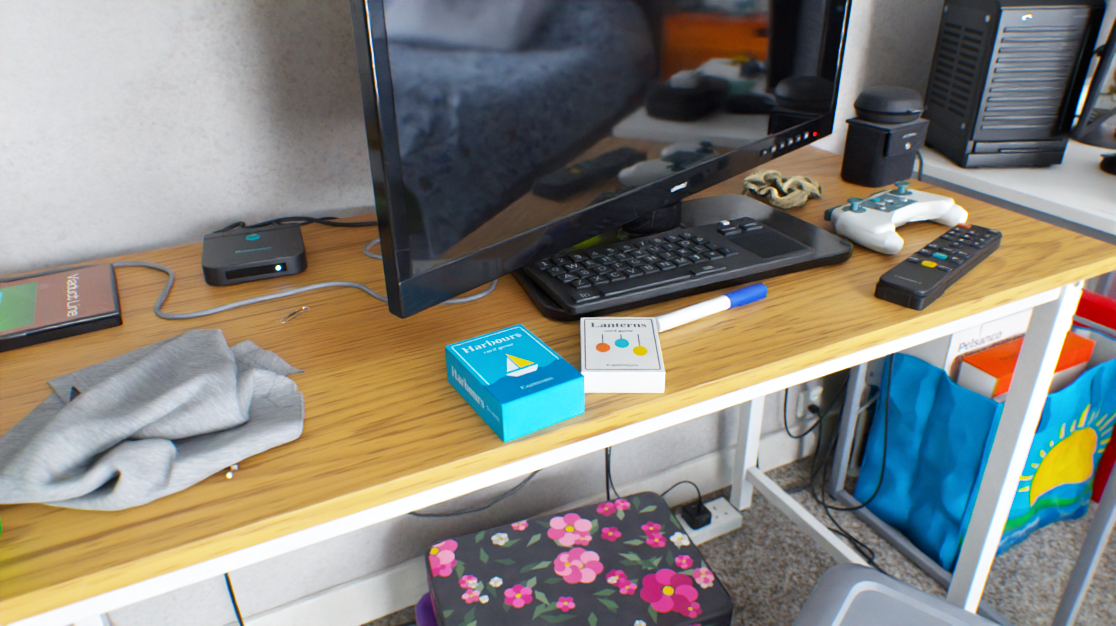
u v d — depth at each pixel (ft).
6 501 1.627
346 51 3.120
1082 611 4.342
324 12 3.026
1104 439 4.748
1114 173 3.689
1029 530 4.763
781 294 2.515
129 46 2.784
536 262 2.541
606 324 2.216
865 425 5.258
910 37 4.459
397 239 1.896
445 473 1.780
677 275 2.432
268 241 2.791
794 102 3.177
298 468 1.767
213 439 1.833
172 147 2.980
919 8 4.399
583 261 2.541
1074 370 4.479
